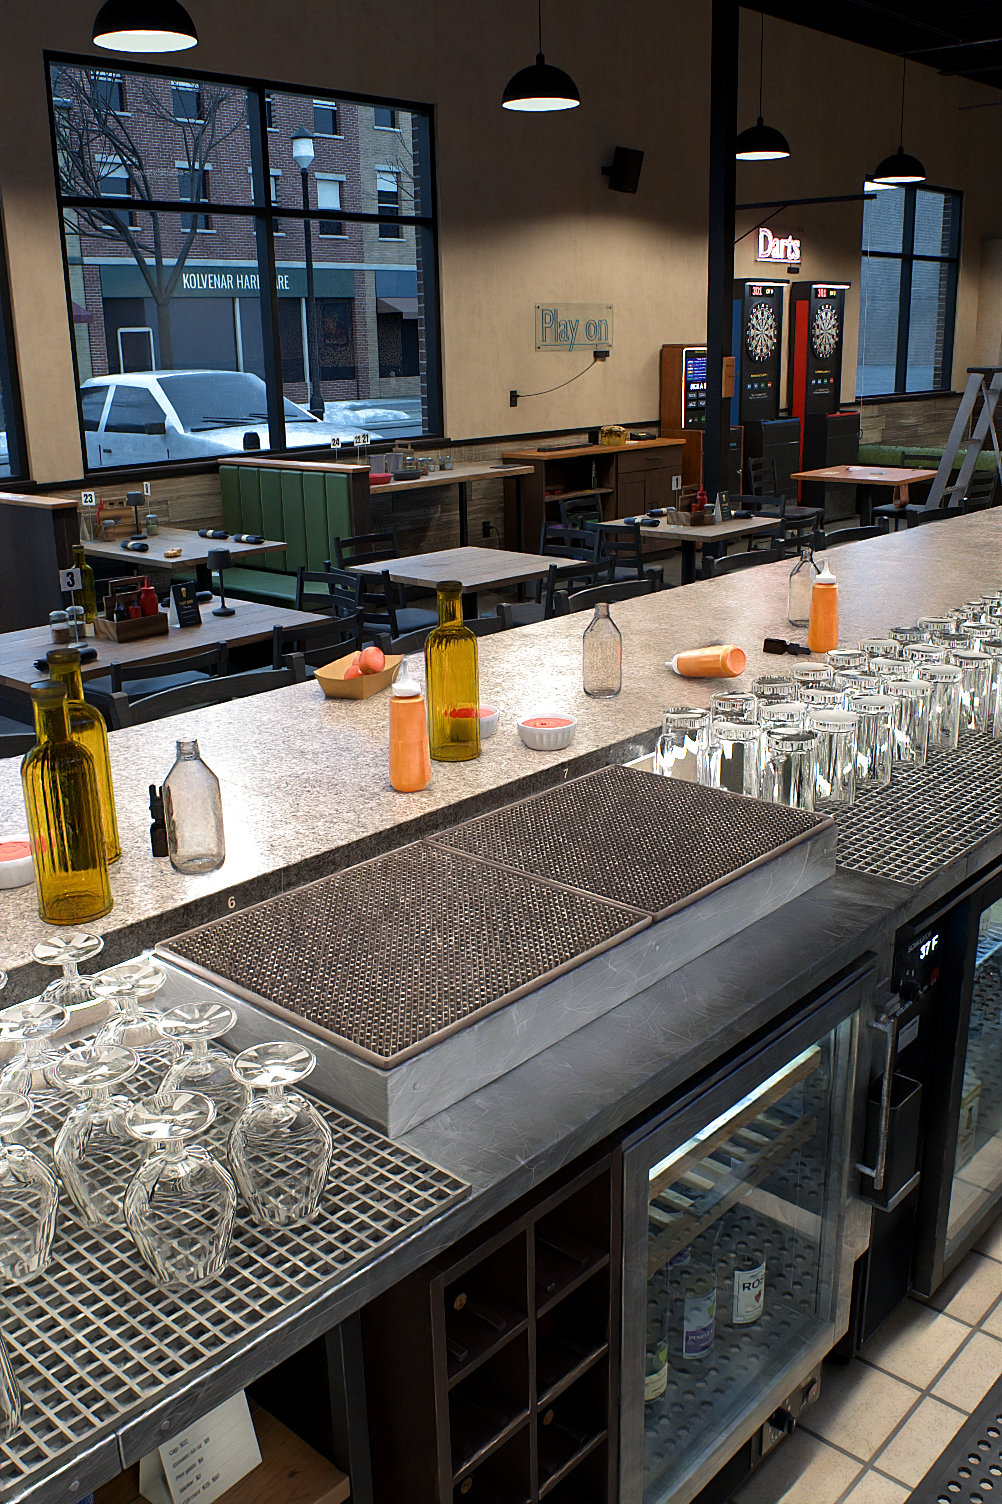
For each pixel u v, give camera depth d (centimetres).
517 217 914.6
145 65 691.8
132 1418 98.7
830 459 1205.5
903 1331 235.0
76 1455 95.2
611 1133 145.7
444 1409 128.5
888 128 1264.4
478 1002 142.3
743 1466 194.8
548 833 191.1
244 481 752.0
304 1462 126.6
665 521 713.8
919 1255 231.0
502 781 203.1
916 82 1288.9
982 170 1429.7
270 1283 112.5
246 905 168.8
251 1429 125.9
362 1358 122.7
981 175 1430.0
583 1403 155.9
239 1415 124.8
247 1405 125.6
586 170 957.7
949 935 212.7
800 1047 172.6
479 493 936.4
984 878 211.2
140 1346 105.5
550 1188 136.4
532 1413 141.3
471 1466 134.3
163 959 156.6
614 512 989.9
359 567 590.6
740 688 252.9
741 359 1111.4
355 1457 124.7
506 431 947.0
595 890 172.7
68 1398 99.2
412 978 149.3
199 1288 111.1
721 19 815.9
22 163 650.3
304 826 186.1
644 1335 156.3
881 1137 189.2
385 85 808.2
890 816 216.2
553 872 176.3
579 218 961.8
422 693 254.3
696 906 168.7
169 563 619.7
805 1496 201.2
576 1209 148.5
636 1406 158.3
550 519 992.7
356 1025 138.6
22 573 599.9
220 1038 151.1
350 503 697.6
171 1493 118.7
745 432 1125.5
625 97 974.2
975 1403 218.0
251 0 727.4
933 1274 230.6
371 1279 115.6
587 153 955.0
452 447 908.4
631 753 225.6
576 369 990.6
